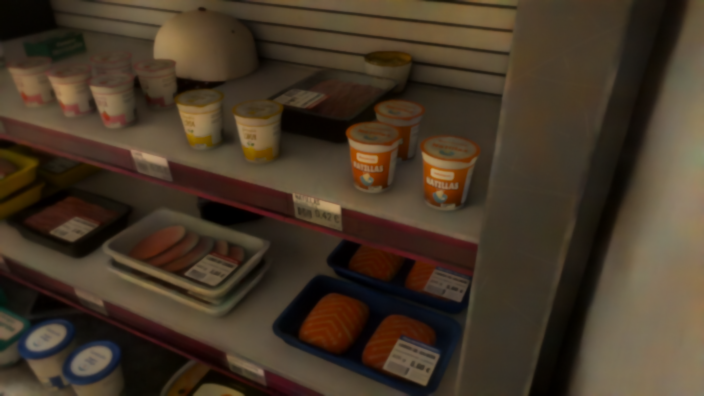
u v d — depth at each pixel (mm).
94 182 1154
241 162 667
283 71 998
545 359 1345
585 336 793
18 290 1236
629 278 520
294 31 990
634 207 616
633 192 661
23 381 1010
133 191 1121
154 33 1152
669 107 544
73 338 969
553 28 214
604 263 788
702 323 260
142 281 818
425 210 571
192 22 913
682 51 554
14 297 1215
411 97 878
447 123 782
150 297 833
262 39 1032
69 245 877
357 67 966
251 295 838
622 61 944
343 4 920
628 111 979
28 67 790
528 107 234
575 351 891
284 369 710
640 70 938
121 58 834
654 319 366
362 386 687
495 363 316
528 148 243
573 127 229
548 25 215
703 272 280
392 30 902
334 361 706
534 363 304
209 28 910
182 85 893
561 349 1263
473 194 601
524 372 309
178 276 779
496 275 285
